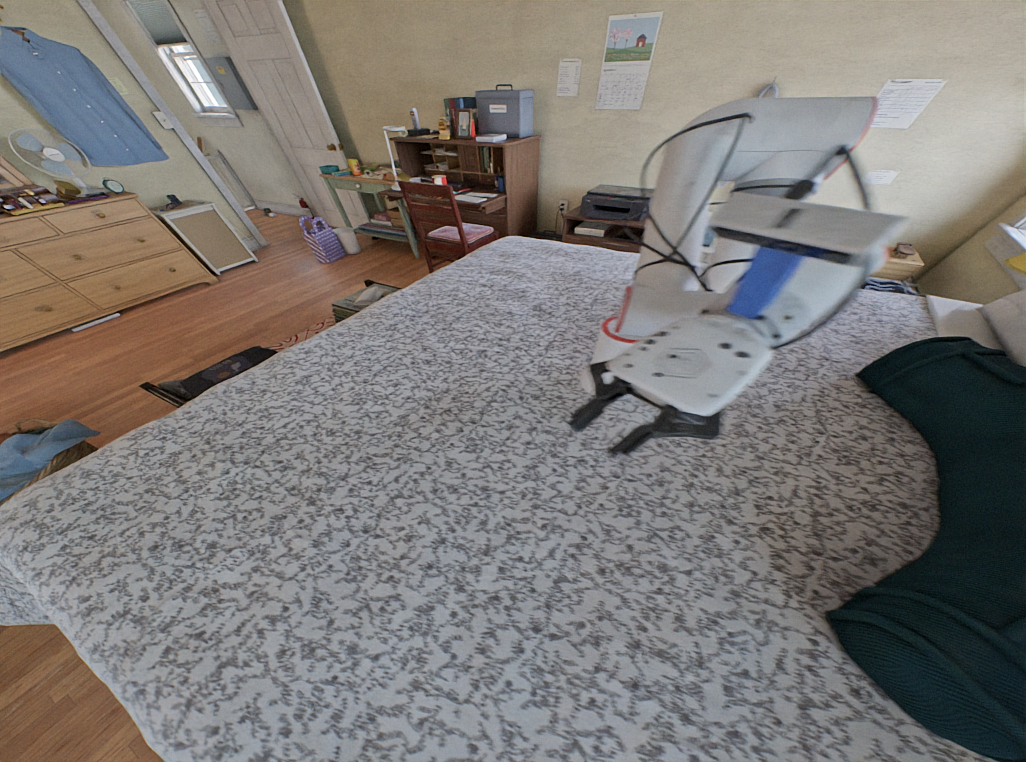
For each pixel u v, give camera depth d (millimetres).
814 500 600
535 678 434
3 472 1252
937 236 1893
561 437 715
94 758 879
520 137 2208
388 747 391
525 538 563
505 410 770
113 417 1773
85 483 656
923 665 360
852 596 480
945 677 348
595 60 1927
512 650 452
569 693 422
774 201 197
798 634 458
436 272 1319
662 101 1942
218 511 609
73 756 882
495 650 452
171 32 3001
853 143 443
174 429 752
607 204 2193
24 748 895
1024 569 399
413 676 438
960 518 531
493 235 2504
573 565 532
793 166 467
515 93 2021
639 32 1765
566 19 1846
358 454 692
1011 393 586
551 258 1394
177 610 496
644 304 399
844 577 511
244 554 553
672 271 408
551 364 894
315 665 443
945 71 1468
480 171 2516
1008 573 400
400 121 2719
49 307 2233
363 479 649
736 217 208
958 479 580
